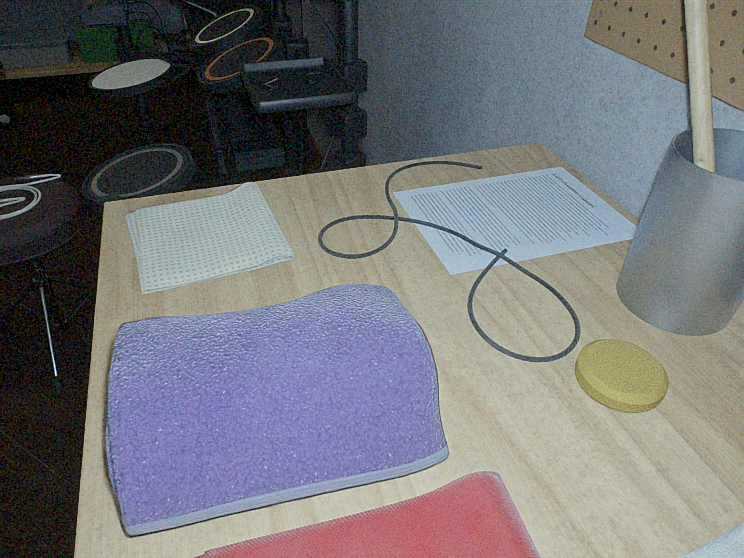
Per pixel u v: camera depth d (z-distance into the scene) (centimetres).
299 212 63.2
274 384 34.3
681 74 55.1
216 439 32.8
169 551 33.3
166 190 97.5
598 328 49.1
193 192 66.3
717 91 51.7
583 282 54.1
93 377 43.7
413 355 36.4
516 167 72.7
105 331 47.8
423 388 36.2
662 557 33.5
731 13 49.1
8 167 252.8
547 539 34.3
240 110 277.8
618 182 68.0
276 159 253.9
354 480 34.8
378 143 155.1
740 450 39.5
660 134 60.5
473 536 33.0
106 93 142.8
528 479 37.5
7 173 248.4
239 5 262.7
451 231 59.9
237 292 52.1
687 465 38.5
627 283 50.6
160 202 64.4
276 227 59.0
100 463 37.8
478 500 34.3
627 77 63.5
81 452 138.4
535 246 58.7
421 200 65.7
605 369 42.7
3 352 164.1
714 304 46.0
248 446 33.2
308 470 34.0
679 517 35.5
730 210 40.8
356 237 59.5
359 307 39.0
